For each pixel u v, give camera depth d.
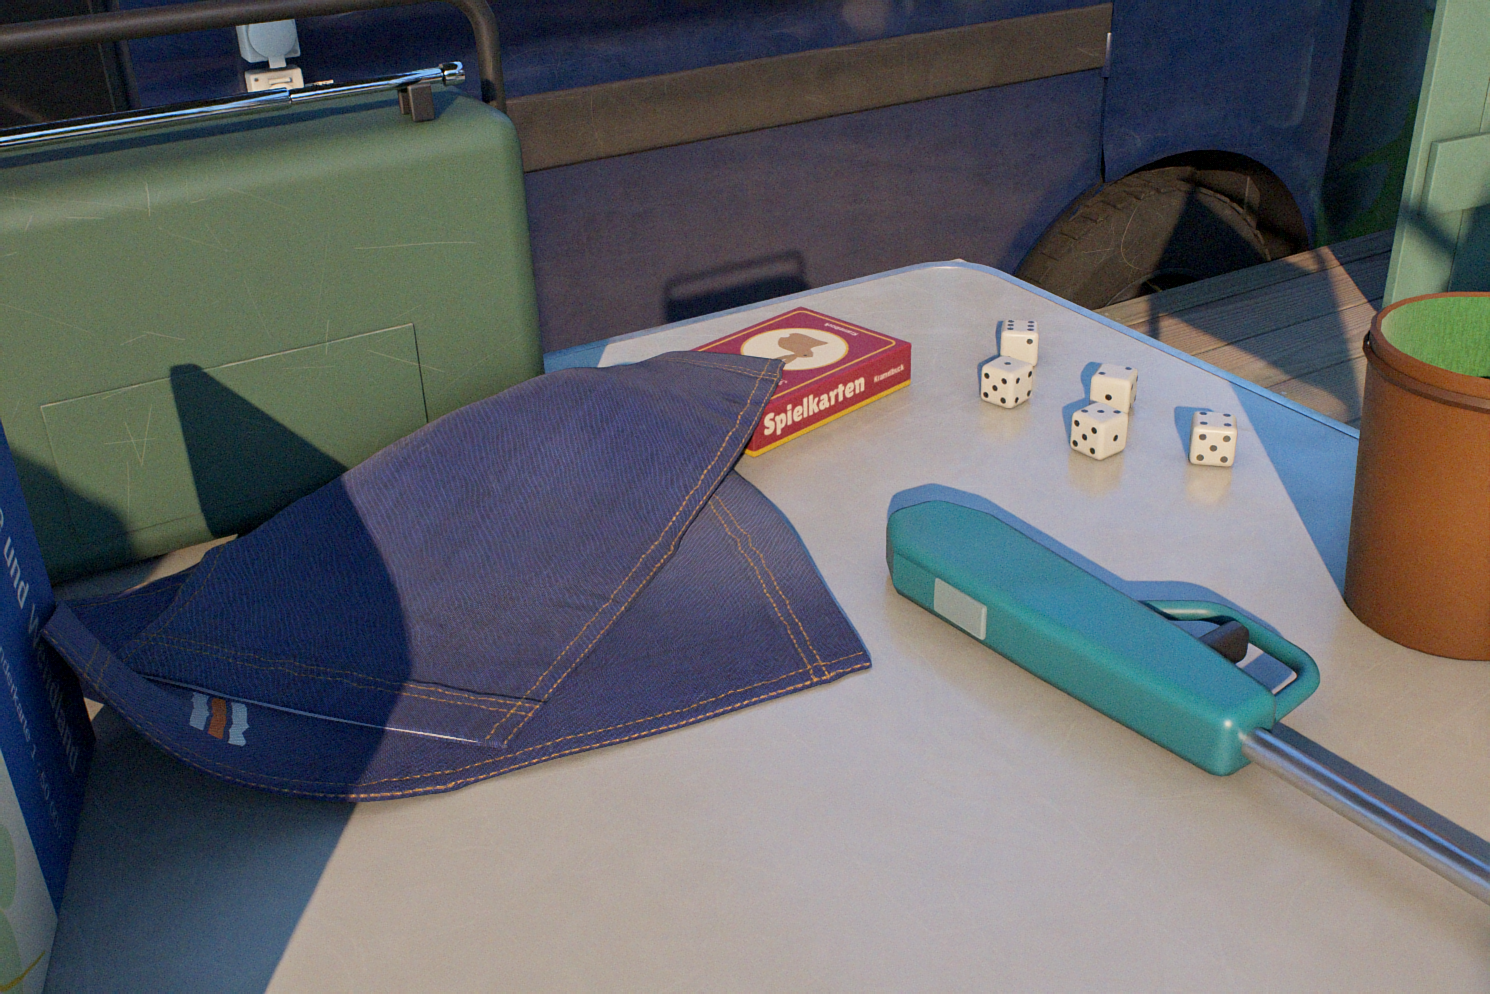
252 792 0.404
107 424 0.474
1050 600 0.435
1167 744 0.403
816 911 0.358
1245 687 0.395
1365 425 0.439
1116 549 0.502
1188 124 2.569
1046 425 0.587
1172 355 0.643
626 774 0.406
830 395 0.589
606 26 1.970
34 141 0.442
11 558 0.367
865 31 2.175
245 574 0.488
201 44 1.721
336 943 0.354
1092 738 0.413
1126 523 0.517
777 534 0.509
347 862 0.378
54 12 2.781
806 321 0.640
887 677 0.442
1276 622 0.461
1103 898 0.359
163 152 0.471
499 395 0.528
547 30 1.931
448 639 0.457
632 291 2.150
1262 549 0.499
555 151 1.992
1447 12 2.250
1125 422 0.558
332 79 1.817
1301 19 2.625
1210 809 0.386
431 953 0.350
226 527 0.510
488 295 0.524
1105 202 2.642
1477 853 0.369
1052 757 0.407
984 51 2.284
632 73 2.015
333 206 0.484
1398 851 0.370
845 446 0.576
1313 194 2.843
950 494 0.540
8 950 0.321
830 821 0.387
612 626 0.463
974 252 2.450
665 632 0.461
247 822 0.393
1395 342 0.450
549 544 0.498
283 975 0.345
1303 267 2.724
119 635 0.468
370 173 0.486
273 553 0.495
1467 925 0.348
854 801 0.393
